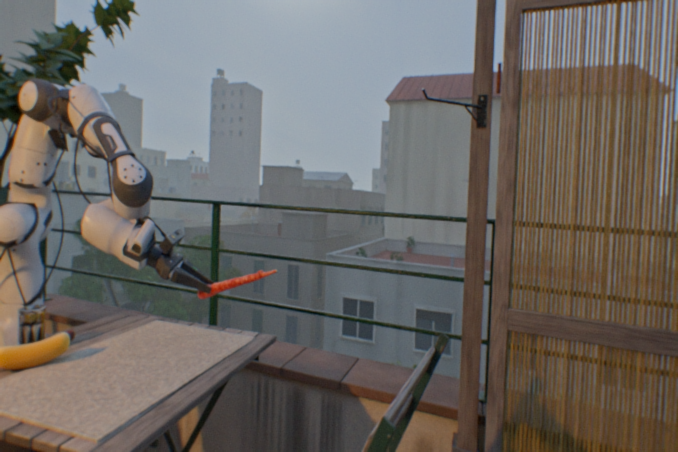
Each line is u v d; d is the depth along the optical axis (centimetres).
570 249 102.5
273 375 147.3
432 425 126.4
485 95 112.0
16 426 65.5
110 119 108.5
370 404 133.8
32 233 115.2
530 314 105.0
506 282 107.0
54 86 111.0
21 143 115.5
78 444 61.8
